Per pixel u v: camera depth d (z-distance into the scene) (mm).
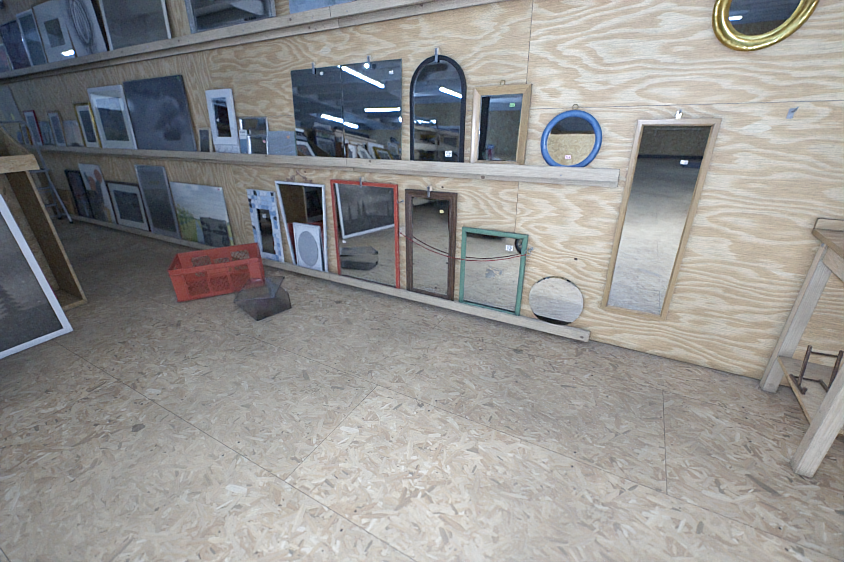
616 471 1359
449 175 2151
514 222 2089
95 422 1643
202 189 3392
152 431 1587
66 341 2255
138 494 1322
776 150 1460
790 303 1617
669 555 1101
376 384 1828
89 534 1198
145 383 1878
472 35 1838
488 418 1608
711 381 1788
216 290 2870
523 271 2138
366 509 1251
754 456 1402
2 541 1185
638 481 1320
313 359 2028
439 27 1899
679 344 1902
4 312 2109
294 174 2783
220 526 1211
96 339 2267
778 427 1525
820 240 1415
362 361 2000
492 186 2073
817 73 1333
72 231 4516
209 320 2447
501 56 1809
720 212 1618
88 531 1207
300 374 1913
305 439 1528
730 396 1693
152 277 3137
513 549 1126
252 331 2308
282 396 1766
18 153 2270
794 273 1573
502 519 1209
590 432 1525
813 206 1467
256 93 2668
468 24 1828
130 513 1259
